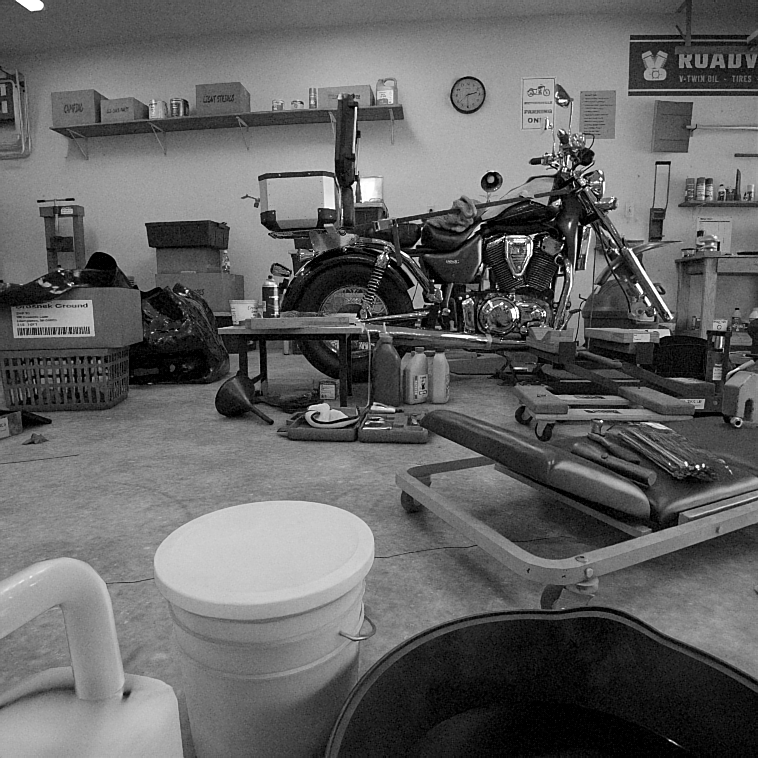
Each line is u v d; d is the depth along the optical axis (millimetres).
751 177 4088
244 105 4269
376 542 885
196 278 4179
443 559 824
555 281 2737
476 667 497
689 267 4132
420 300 4535
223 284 4161
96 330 1962
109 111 4306
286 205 2363
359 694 406
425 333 2422
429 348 4272
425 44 4213
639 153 4160
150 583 748
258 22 4195
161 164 4603
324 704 424
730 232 4168
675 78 4039
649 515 740
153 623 652
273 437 1586
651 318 3262
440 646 482
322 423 1607
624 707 476
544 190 2422
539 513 1003
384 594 724
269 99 4416
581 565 614
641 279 2509
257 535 484
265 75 4389
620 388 1732
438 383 2090
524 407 1734
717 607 675
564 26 4075
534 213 2433
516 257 2475
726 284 4224
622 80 4089
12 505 1033
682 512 756
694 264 4050
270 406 2065
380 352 2007
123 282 2223
